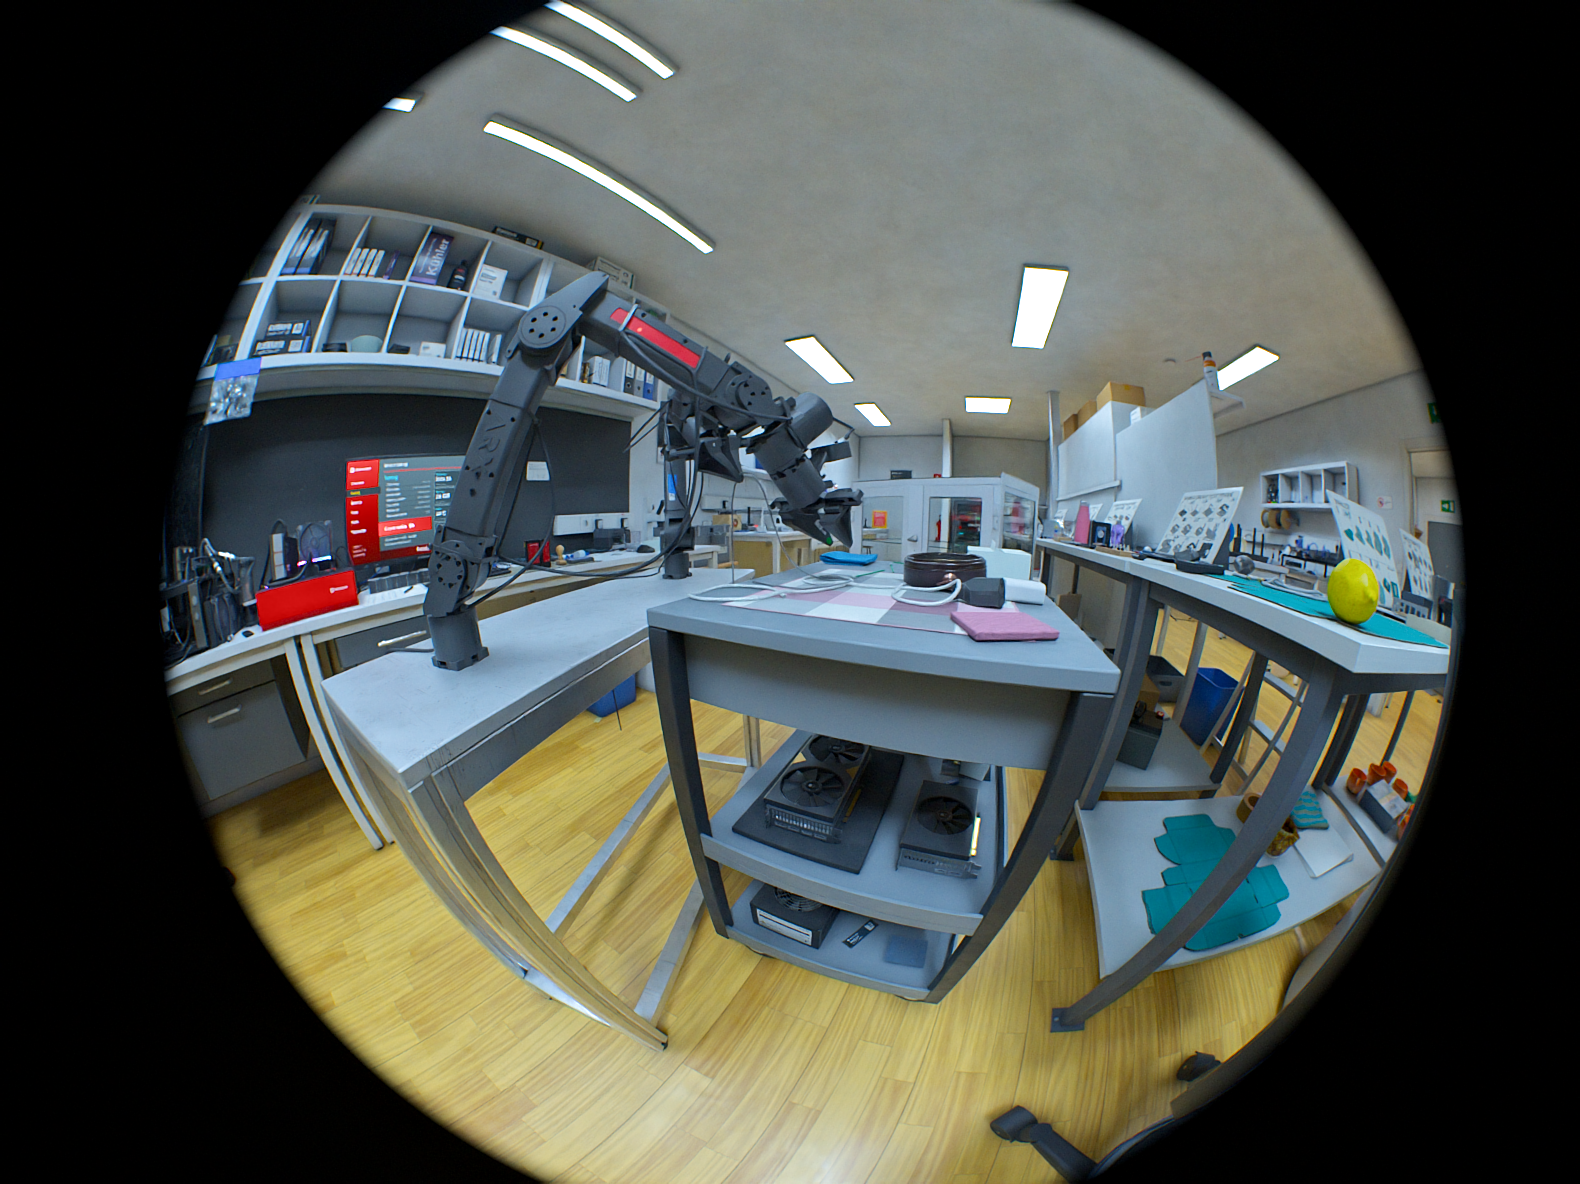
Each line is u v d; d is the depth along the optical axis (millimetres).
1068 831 731
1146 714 847
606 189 827
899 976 406
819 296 2133
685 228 1242
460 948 302
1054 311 1768
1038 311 1834
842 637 301
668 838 888
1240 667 1682
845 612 377
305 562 331
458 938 325
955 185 908
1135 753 814
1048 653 256
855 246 1527
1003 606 411
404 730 152
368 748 126
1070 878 657
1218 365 1432
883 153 777
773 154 804
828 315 2419
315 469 478
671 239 1355
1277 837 251
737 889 739
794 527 544
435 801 142
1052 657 247
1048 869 712
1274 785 145
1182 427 1015
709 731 1502
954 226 1222
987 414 4684
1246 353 1036
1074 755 232
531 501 1643
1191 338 1338
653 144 626
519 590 1030
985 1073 208
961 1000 400
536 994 298
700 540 2476
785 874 387
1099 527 1347
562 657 333
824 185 1022
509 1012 219
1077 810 716
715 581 800
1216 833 428
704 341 2695
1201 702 1068
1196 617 400
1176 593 472
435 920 329
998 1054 244
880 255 1598
